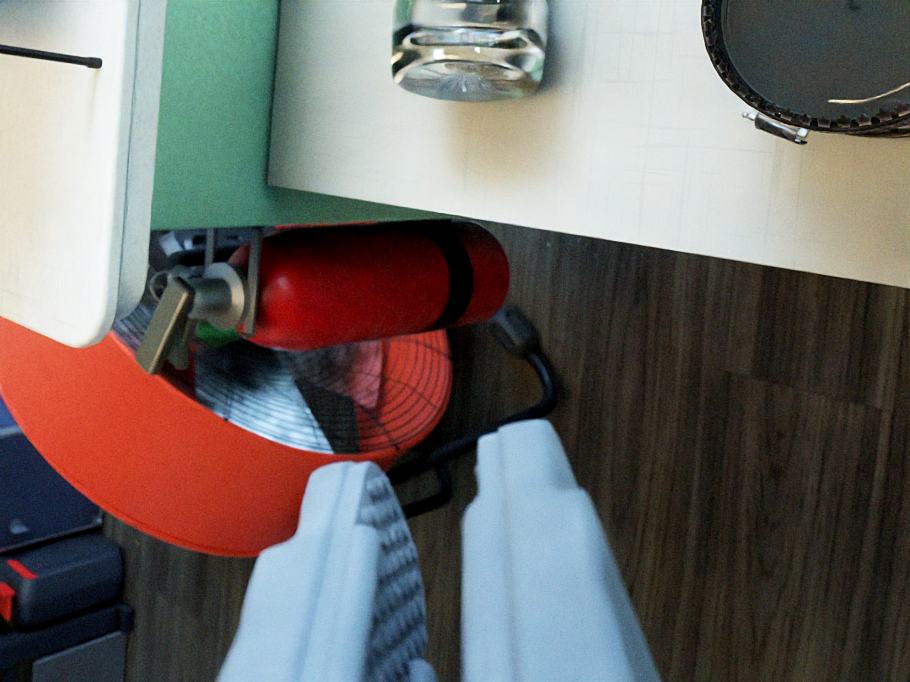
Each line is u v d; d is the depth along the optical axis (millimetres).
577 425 1423
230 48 668
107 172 477
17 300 539
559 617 104
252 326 770
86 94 493
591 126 502
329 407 1790
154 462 1138
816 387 1190
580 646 99
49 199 517
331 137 638
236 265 808
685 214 464
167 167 641
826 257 419
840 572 1165
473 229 969
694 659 1289
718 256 453
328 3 643
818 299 1191
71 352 1151
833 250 417
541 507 124
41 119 525
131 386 1107
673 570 1313
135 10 476
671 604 1314
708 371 1286
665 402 1327
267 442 1086
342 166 630
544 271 1470
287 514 1191
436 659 1597
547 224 519
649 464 1342
